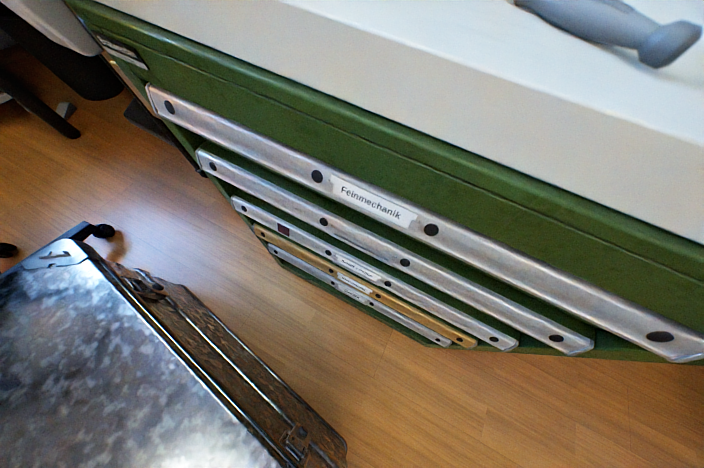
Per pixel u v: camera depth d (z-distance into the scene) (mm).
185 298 665
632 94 95
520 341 326
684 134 85
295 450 377
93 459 310
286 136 184
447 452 612
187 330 495
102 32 188
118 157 974
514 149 116
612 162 101
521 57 102
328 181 196
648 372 743
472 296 251
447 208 163
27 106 853
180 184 936
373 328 740
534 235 145
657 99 95
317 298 770
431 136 134
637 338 169
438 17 115
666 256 115
